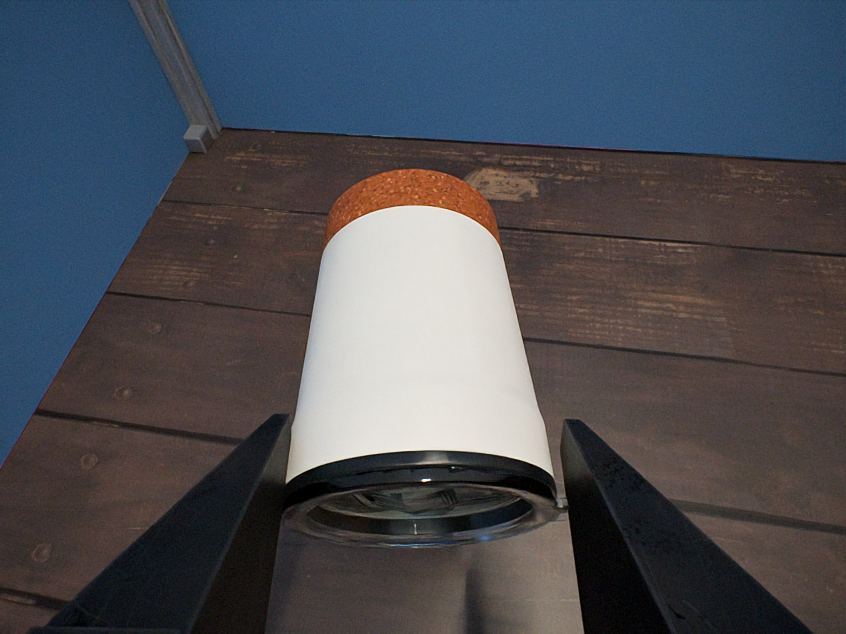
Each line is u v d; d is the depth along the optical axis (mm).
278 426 147
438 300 157
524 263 396
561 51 394
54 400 357
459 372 143
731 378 335
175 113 467
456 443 130
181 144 480
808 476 299
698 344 349
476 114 452
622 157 453
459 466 127
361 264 171
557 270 391
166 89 451
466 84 429
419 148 476
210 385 356
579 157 456
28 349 343
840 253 383
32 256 339
